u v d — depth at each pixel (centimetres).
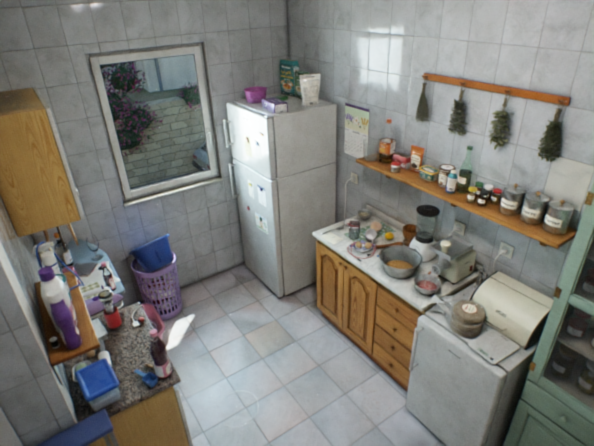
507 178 238.6
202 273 420.0
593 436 191.1
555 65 199.7
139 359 217.3
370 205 348.6
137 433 205.2
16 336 149.6
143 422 204.6
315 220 374.7
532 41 205.0
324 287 341.1
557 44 196.2
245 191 377.2
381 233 320.2
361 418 280.8
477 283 262.6
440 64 252.5
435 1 242.4
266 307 382.4
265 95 349.3
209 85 350.5
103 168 326.4
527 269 245.3
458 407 237.4
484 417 222.3
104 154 322.8
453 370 231.7
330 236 319.0
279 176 332.6
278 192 338.6
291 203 350.7
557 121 203.3
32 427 167.1
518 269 250.3
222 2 329.0
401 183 310.7
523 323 219.5
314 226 376.9
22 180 207.6
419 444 263.3
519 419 225.1
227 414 286.5
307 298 391.7
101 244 349.0
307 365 322.0
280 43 371.2
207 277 425.1
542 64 204.4
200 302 391.2
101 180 329.0
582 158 202.2
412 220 312.8
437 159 276.3
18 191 208.4
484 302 236.2
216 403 294.5
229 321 367.5
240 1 336.7
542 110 211.1
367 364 321.0
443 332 232.3
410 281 267.8
